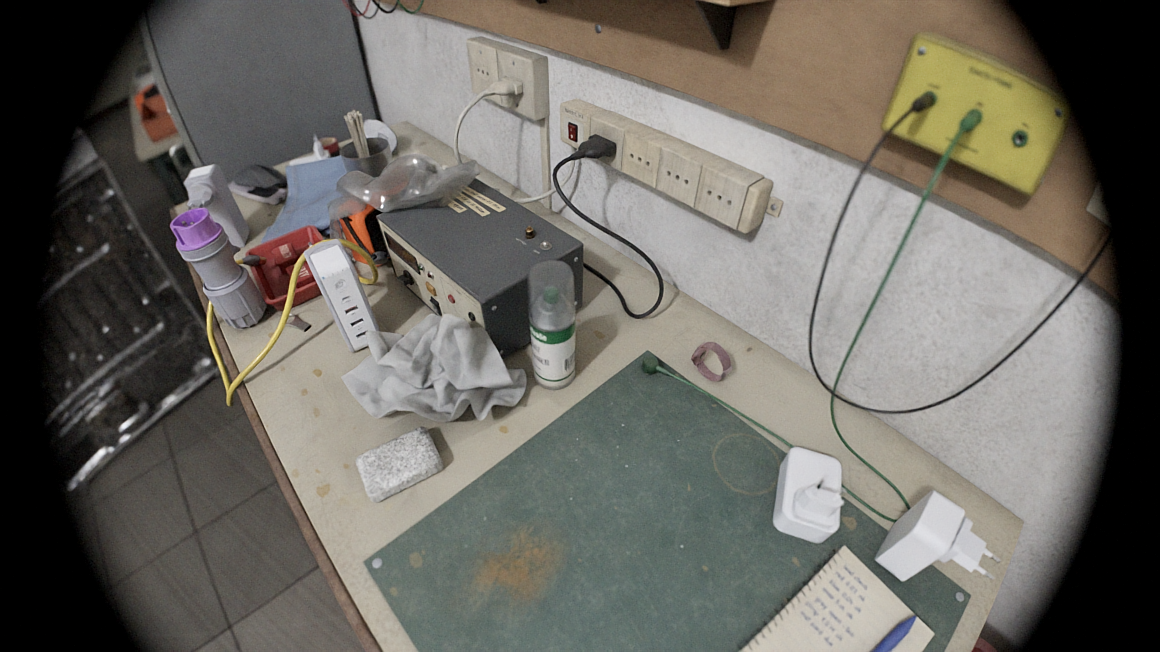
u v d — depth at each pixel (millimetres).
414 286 626
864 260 447
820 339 532
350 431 499
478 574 399
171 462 1420
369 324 559
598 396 532
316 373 553
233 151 975
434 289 568
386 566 401
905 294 430
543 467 471
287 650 1073
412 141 995
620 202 674
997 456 425
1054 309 272
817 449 489
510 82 656
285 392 533
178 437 1488
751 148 481
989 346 388
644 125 567
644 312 632
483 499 447
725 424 508
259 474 1410
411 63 932
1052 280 323
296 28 926
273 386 539
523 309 537
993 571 390
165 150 1318
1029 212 304
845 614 366
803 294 520
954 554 336
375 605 380
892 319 453
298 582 1193
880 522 432
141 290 1312
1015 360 374
